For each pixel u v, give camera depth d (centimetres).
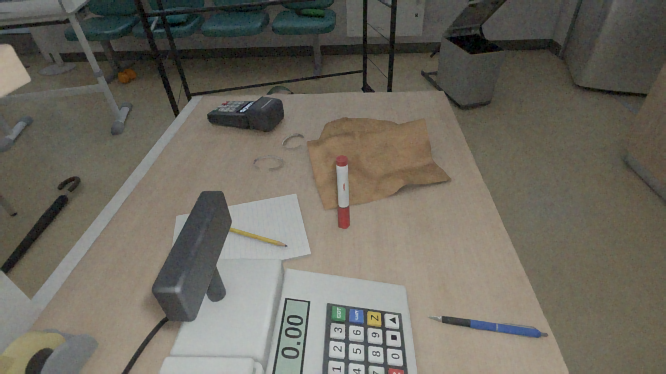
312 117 90.2
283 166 74.3
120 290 51.9
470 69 226.8
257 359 35.3
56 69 337.8
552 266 143.7
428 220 60.5
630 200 171.5
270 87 289.7
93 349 44.6
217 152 79.3
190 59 348.4
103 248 58.4
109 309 49.6
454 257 54.2
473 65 225.2
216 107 96.6
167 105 271.4
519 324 44.5
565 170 191.3
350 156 71.5
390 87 212.5
